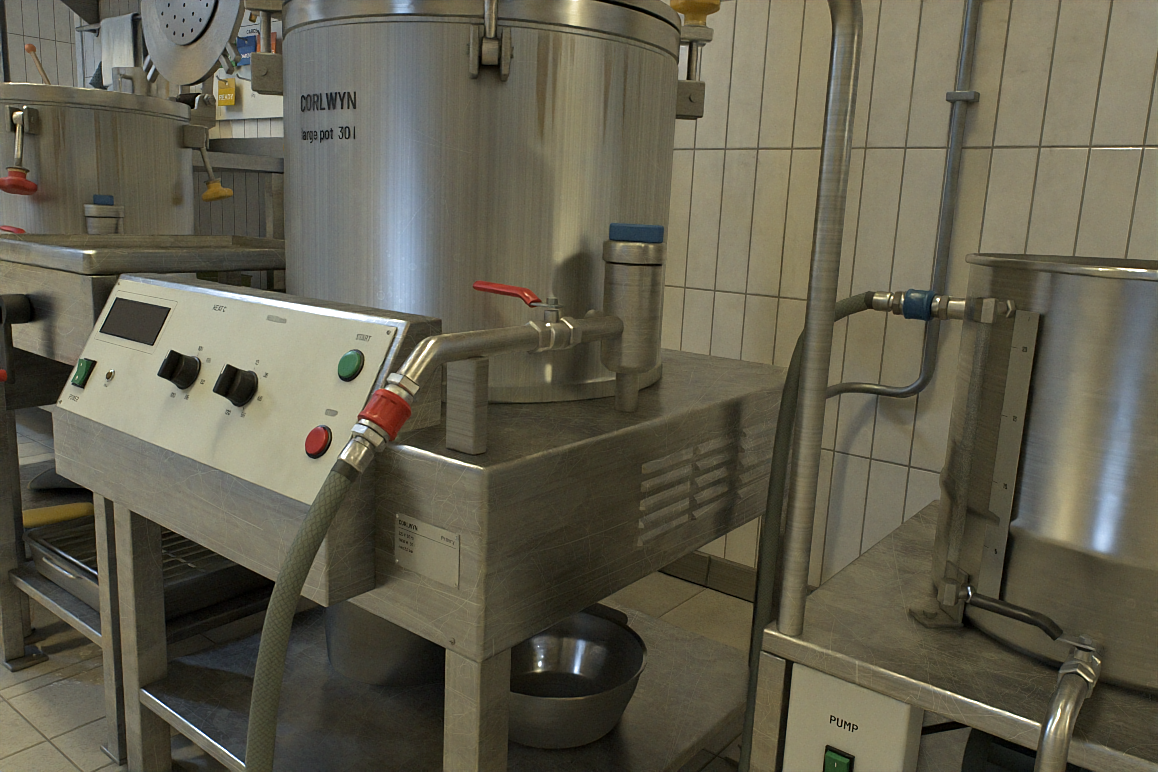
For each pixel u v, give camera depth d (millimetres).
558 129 848
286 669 1159
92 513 1582
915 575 898
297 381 789
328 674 1152
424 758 987
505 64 787
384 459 729
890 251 1518
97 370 987
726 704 1124
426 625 721
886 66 1485
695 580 1841
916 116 1465
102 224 1494
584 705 979
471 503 671
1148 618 667
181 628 1230
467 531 678
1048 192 1359
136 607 1082
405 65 824
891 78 1482
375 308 820
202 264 1161
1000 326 740
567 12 830
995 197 1406
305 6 875
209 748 1005
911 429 1532
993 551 746
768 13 1602
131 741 1129
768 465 1053
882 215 1519
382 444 624
